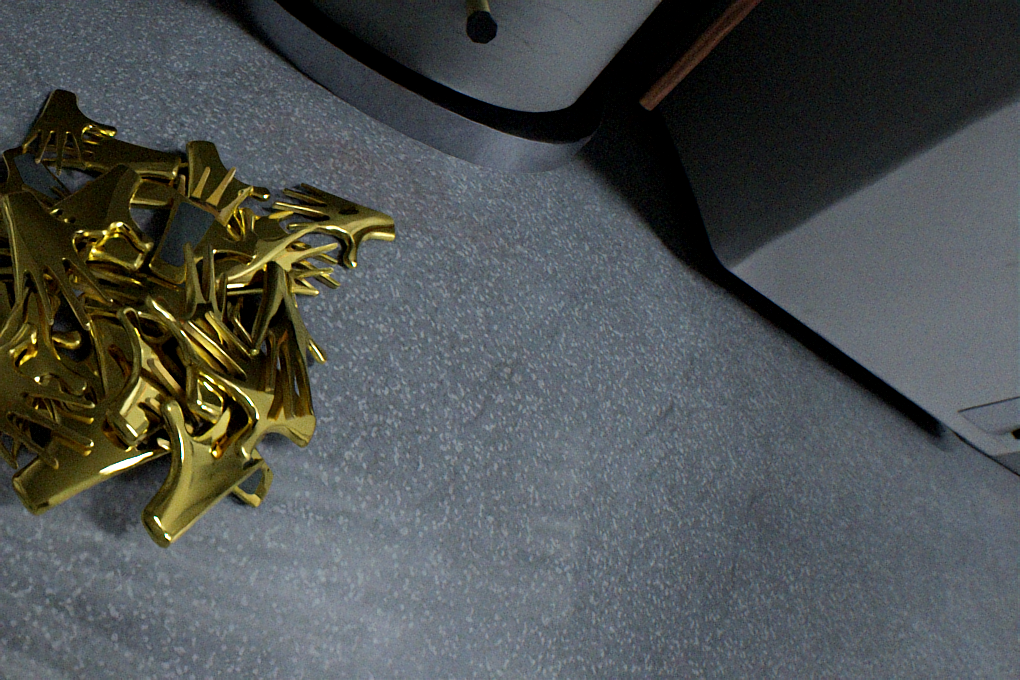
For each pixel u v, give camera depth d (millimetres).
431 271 429
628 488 315
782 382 348
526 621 276
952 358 221
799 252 307
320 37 517
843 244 266
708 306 405
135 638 297
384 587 303
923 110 171
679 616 253
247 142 503
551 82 428
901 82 188
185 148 497
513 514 318
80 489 310
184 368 339
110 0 632
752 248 348
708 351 375
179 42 586
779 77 321
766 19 340
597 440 340
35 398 368
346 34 608
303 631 293
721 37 299
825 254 286
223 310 356
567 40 378
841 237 265
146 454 321
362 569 310
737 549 270
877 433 297
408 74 572
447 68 468
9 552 326
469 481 334
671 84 367
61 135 475
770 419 328
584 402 359
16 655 293
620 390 361
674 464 319
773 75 330
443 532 317
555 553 298
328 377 382
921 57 171
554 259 437
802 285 321
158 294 324
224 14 622
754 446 316
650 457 326
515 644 269
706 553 274
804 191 282
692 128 460
